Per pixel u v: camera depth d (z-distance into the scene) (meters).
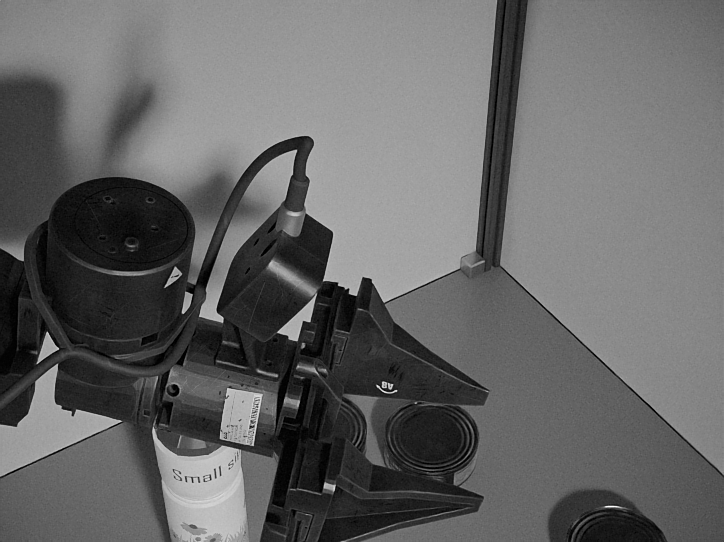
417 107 1.080
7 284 0.555
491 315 1.213
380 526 0.548
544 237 1.171
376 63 1.020
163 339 0.532
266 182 1.031
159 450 0.849
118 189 0.523
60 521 1.031
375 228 1.148
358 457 0.525
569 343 1.184
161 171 0.959
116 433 1.102
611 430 1.103
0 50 0.817
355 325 0.593
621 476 1.064
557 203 1.129
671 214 0.990
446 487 0.543
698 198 0.953
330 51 0.983
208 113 0.951
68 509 1.040
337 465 0.509
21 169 0.884
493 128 1.145
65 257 0.491
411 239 1.189
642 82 0.959
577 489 1.054
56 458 1.081
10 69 0.830
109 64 0.872
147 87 0.903
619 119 1.002
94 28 0.847
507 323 1.204
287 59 0.963
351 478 0.513
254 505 1.042
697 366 1.037
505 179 1.182
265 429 0.546
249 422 0.545
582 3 0.986
